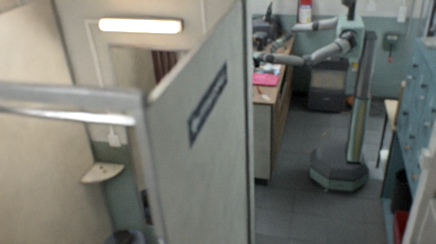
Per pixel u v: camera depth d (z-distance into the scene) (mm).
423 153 2014
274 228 3237
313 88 4730
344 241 3090
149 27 1893
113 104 875
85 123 2397
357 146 3444
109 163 2538
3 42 1731
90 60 2169
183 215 1209
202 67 1272
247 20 1839
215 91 1450
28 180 1959
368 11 4534
